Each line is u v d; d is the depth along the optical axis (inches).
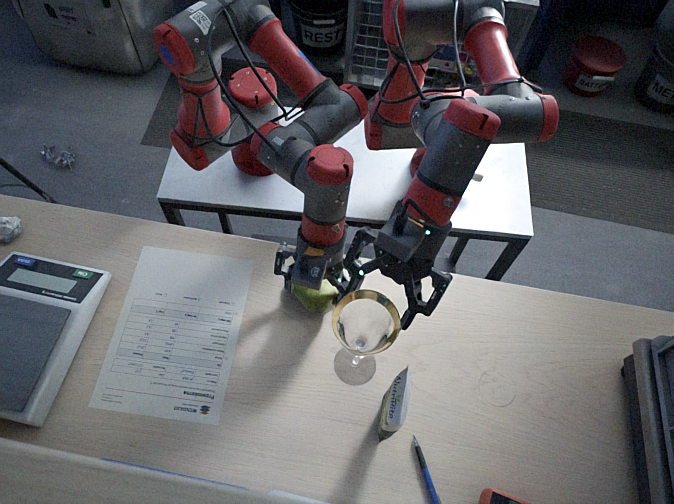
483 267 78.17
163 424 31.97
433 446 31.94
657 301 76.52
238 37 29.89
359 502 30.30
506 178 44.78
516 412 33.11
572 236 81.37
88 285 34.59
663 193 85.67
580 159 88.45
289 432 32.03
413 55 31.34
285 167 28.02
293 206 42.60
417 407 33.04
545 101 25.84
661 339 31.00
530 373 34.36
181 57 27.84
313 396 33.13
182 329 34.88
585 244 80.76
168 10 93.06
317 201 27.53
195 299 35.94
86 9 81.15
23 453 8.41
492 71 27.64
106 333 34.59
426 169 23.62
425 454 31.70
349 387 33.49
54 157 84.98
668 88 89.46
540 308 36.62
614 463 31.83
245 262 37.45
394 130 37.10
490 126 22.14
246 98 37.26
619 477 31.45
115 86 92.94
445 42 30.83
